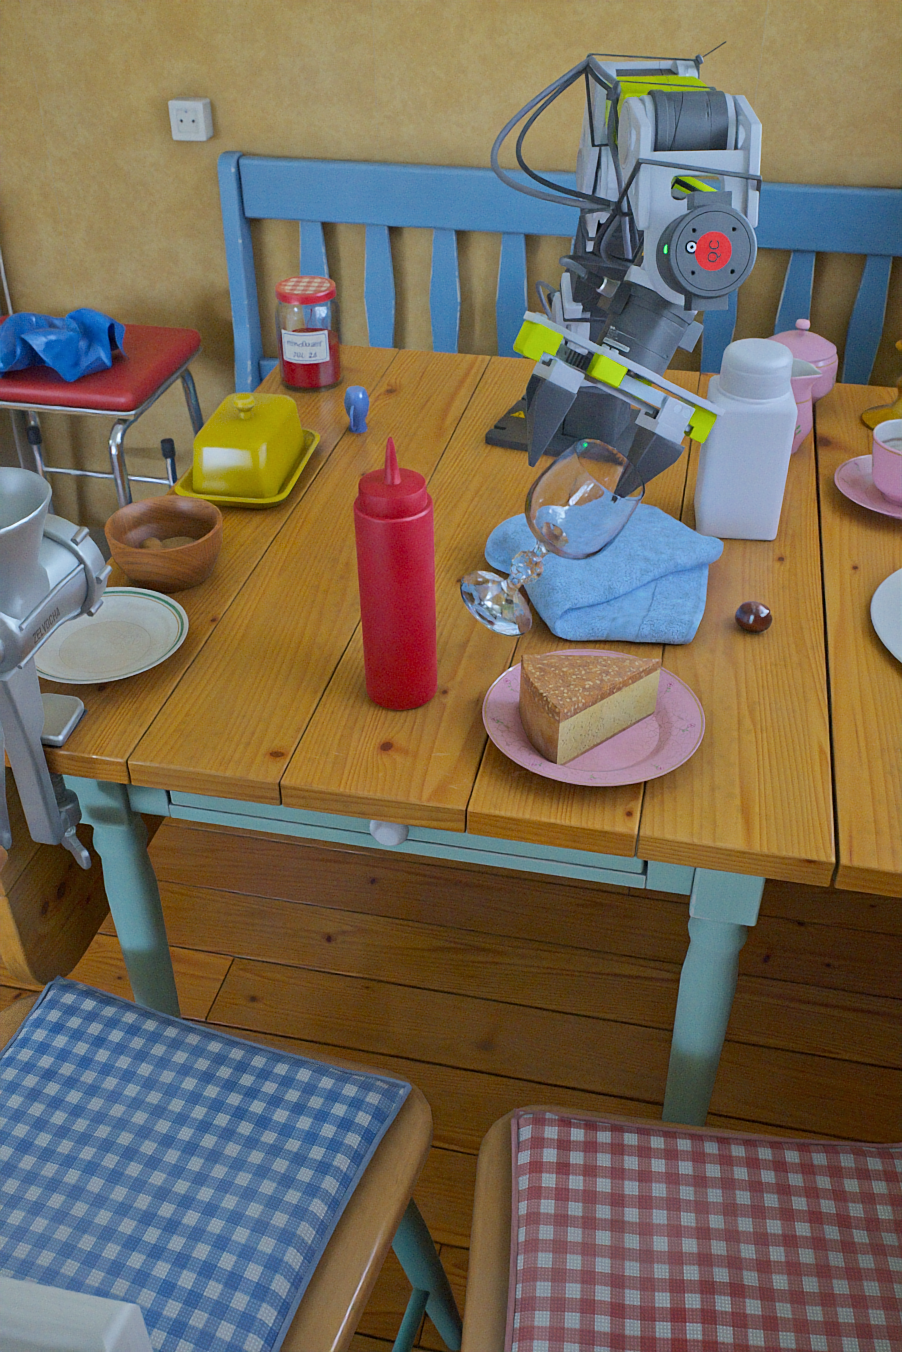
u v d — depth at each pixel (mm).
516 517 1061
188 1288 829
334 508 1172
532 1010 1606
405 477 838
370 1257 876
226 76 1781
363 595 871
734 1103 1492
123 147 1874
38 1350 421
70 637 988
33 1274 838
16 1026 1039
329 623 1012
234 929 1722
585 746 863
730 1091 1506
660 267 813
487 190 1750
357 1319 855
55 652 969
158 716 912
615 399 1234
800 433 1239
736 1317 814
